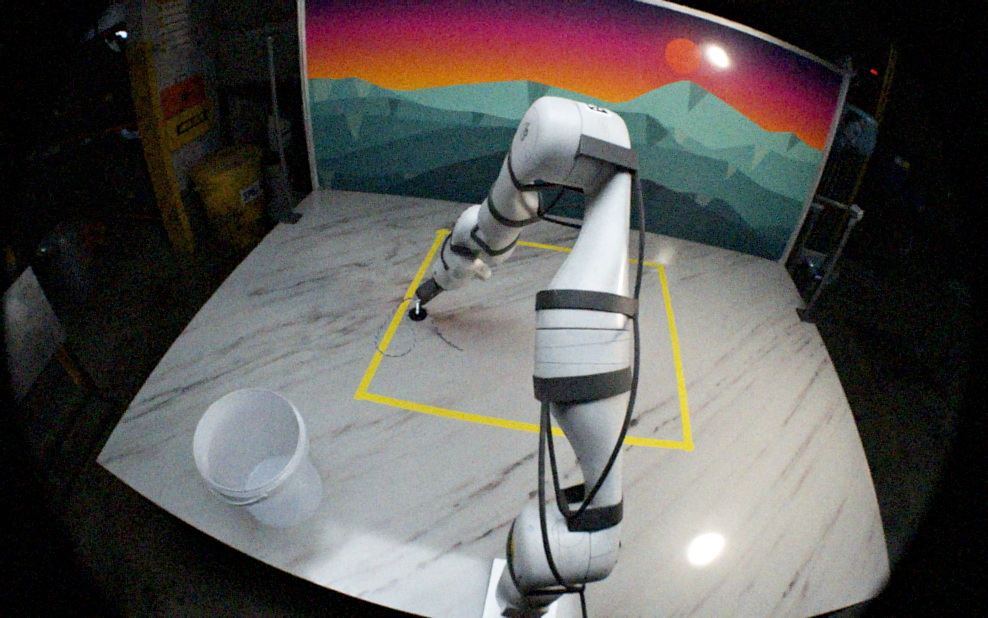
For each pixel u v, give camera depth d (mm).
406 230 1390
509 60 1188
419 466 778
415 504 716
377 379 929
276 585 1079
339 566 606
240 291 1118
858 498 675
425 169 1488
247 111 2676
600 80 1178
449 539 670
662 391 944
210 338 971
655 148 1284
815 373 994
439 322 1078
